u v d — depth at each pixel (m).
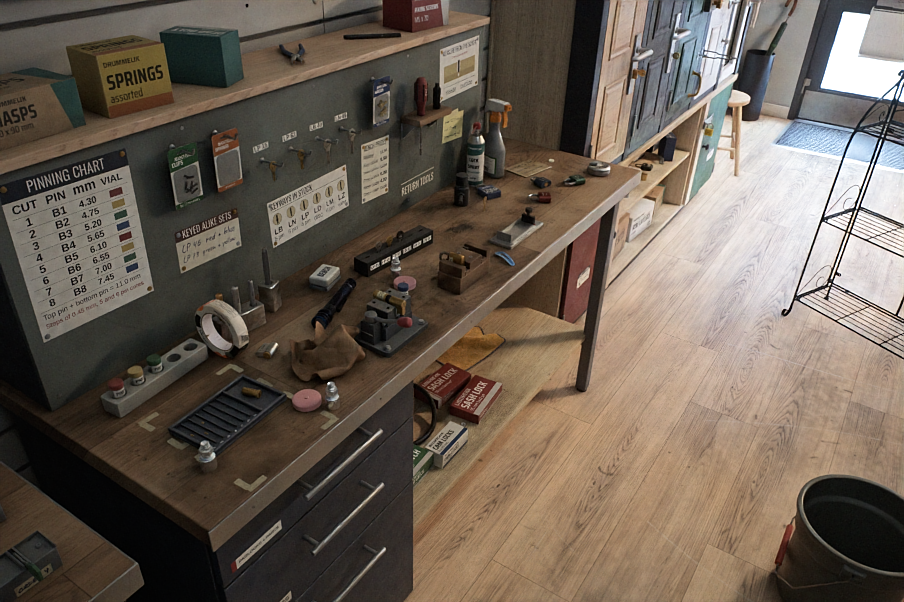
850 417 2.596
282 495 1.208
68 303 1.185
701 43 3.129
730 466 2.370
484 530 2.119
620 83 2.452
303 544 1.314
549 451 2.404
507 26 2.346
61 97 1.102
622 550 2.073
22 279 1.108
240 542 1.151
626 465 2.360
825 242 3.768
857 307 3.232
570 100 2.322
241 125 1.374
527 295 2.769
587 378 2.633
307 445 1.177
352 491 1.405
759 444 2.463
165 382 1.285
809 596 1.842
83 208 1.154
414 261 1.705
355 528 1.464
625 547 2.082
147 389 1.252
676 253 3.616
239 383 1.298
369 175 1.759
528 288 2.752
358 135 1.677
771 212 4.064
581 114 2.322
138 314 1.312
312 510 1.303
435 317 1.506
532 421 2.527
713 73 3.466
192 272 1.388
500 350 2.448
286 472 1.138
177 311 1.387
